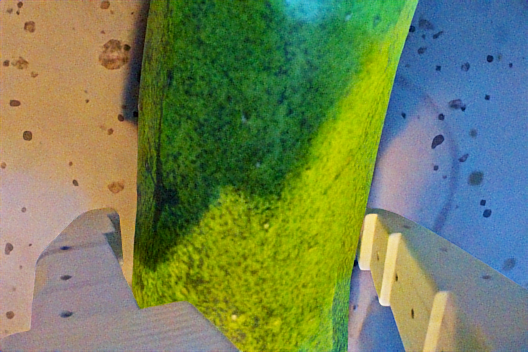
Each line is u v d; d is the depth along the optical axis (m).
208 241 0.082
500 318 0.066
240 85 0.075
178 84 0.079
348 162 0.085
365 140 0.087
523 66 0.115
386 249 0.094
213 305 0.084
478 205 0.122
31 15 0.112
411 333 0.083
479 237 0.124
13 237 0.124
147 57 0.086
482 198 0.122
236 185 0.080
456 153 0.120
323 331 0.093
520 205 0.122
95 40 0.114
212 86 0.077
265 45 0.073
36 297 0.072
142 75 0.089
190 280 0.084
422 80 0.116
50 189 0.121
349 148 0.084
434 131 0.118
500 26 0.113
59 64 0.115
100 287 0.073
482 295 0.072
